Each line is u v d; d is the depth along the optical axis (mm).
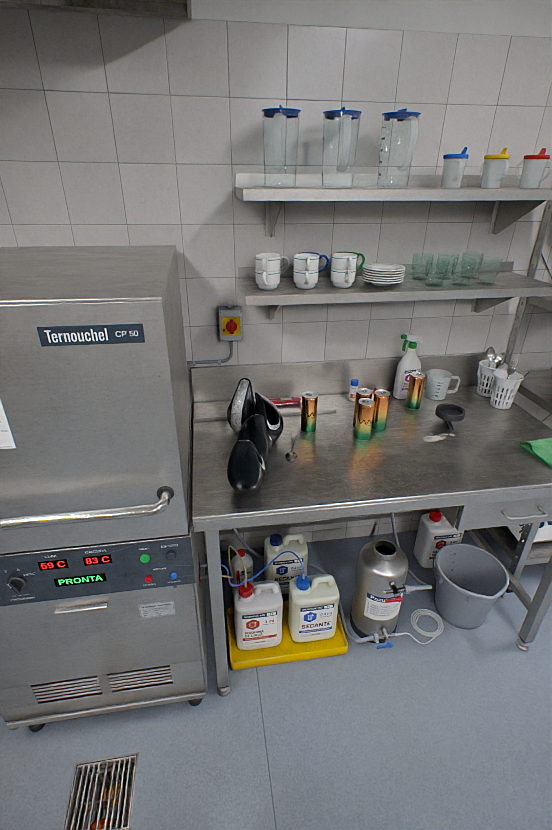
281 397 1870
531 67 1465
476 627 1888
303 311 1733
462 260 1735
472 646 1820
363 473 1395
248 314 1705
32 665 1334
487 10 1375
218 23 1291
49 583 1178
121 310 874
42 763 1451
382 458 1470
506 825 1325
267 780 1413
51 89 1304
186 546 1191
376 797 1378
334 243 1630
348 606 1981
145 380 950
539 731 1546
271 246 1601
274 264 1423
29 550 1115
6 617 1228
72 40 1261
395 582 1667
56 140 1362
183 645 1398
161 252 1371
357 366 1858
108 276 1041
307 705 1611
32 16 1226
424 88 1445
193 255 1575
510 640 1845
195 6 1266
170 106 1365
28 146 1358
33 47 1256
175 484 1088
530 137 1564
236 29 1304
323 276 1674
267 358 1803
